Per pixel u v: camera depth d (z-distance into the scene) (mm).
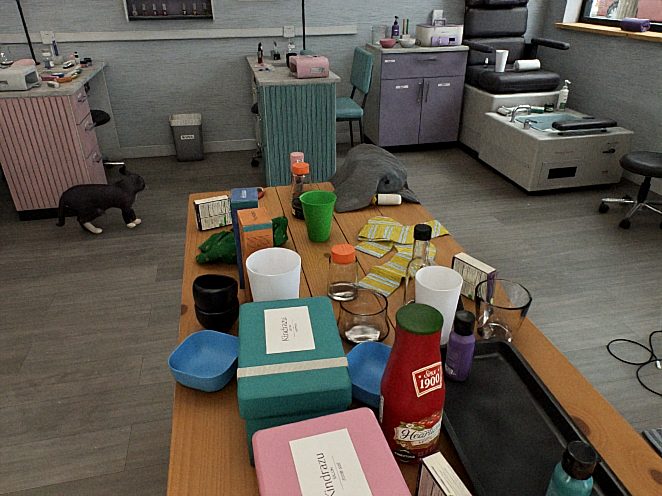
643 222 2975
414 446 609
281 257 832
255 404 571
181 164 3944
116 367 1901
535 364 792
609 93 3689
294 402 578
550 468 621
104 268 2545
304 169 1321
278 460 490
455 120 4086
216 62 3895
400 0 3975
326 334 661
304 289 984
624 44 3510
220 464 633
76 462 1532
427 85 3894
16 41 3529
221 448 655
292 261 824
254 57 3829
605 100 3734
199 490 602
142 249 2720
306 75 3029
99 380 1841
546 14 4282
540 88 3772
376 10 3971
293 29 3876
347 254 906
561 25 4028
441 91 3942
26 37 3531
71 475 1493
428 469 543
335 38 4003
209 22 3754
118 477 1485
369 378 759
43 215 3056
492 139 3658
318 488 462
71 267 2556
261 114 3117
